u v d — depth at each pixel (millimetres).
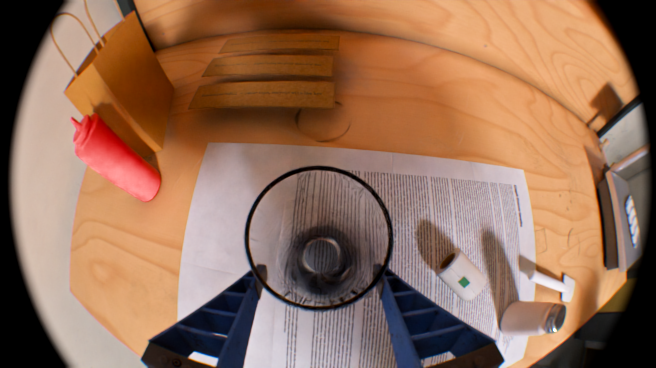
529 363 163
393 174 292
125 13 243
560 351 663
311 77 357
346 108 332
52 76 118
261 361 197
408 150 307
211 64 327
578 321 168
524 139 333
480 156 310
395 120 327
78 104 131
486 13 292
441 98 352
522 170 304
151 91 265
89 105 148
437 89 360
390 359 202
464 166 301
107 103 169
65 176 226
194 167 288
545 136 345
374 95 345
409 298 99
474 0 275
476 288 199
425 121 329
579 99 347
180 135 309
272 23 407
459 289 208
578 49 205
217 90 300
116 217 251
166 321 203
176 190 274
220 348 69
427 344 71
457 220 269
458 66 397
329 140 309
